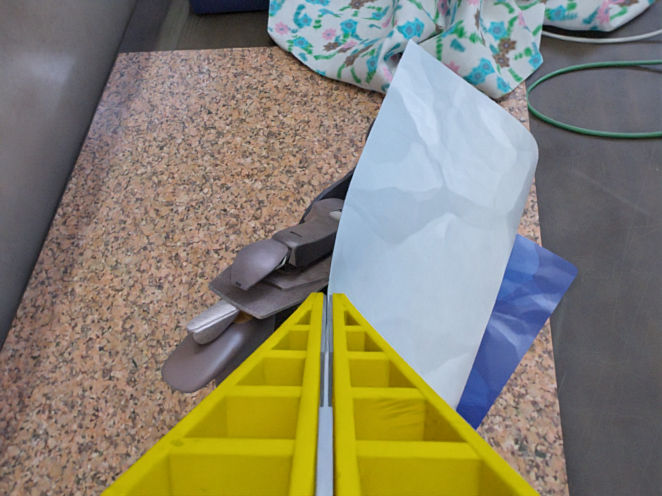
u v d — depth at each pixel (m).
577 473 0.223
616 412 0.231
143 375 0.272
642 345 0.243
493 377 0.241
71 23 0.372
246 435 0.080
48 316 0.299
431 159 0.183
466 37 0.303
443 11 0.355
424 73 0.198
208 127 0.348
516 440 0.228
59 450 0.260
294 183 0.314
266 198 0.312
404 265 0.169
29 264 0.337
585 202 0.282
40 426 0.268
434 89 0.198
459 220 0.184
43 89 0.345
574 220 0.278
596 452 0.225
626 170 0.287
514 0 0.342
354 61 0.326
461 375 0.185
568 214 0.280
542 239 0.276
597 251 0.267
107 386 0.272
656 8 0.338
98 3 0.403
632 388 0.235
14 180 0.322
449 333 0.179
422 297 0.173
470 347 0.187
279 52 0.371
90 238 0.320
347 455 0.062
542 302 0.254
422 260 0.173
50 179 0.354
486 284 0.192
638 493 0.216
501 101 0.317
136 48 0.407
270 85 0.357
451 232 0.181
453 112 0.199
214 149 0.338
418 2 0.327
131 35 0.416
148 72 0.384
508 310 0.255
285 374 0.094
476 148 0.199
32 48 0.334
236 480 0.063
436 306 0.176
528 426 0.230
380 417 0.079
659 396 0.231
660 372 0.236
